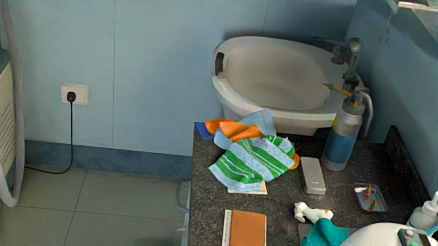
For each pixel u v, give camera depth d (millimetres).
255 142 1443
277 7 2033
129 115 2332
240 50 1926
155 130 2386
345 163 1407
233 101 1593
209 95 2275
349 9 2044
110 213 2303
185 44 2123
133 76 2210
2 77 1919
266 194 1297
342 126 1328
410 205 1343
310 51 1952
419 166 1374
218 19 2059
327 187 1353
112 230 2226
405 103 1499
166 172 2530
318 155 1460
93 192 2392
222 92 1625
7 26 1897
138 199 2398
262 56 1975
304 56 1943
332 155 1384
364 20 1918
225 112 1740
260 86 2009
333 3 2027
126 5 2017
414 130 1425
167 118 2346
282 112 1572
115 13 2036
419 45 1449
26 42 2105
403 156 1412
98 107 2302
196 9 2032
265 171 1309
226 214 1214
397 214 1308
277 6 2031
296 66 1974
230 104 1602
